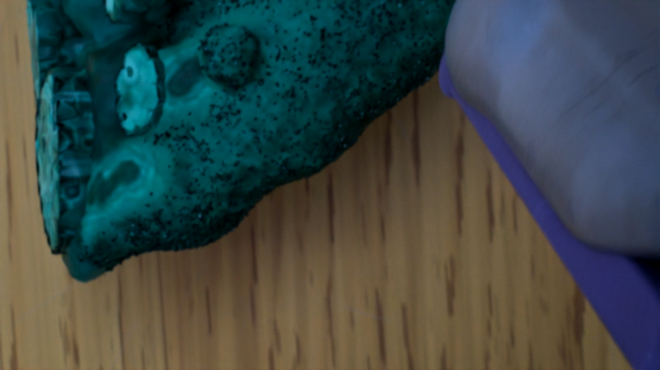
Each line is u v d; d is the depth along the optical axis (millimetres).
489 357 204
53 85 174
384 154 206
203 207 170
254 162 166
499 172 203
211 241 177
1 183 217
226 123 165
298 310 209
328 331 208
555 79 73
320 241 208
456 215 205
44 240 216
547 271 202
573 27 74
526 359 203
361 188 207
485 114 81
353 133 170
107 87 169
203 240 175
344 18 160
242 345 211
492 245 204
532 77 75
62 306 216
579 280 67
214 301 212
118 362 215
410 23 162
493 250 204
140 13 165
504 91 78
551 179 70
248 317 211
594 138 67
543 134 72
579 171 67
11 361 218
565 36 74
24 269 217
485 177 204
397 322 207
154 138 166
